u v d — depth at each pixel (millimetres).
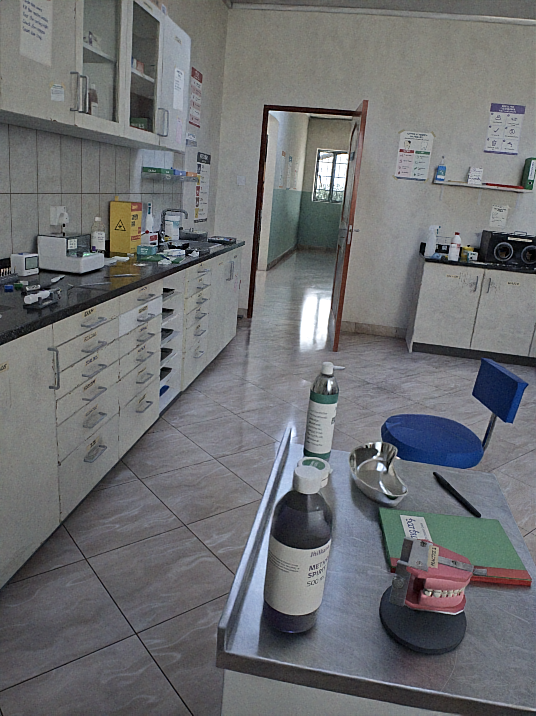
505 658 621
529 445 3155
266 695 623
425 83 4716
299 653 609
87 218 2856
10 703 1337
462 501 950
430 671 597
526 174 4639
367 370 4274
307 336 5114
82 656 1506
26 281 2034
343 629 650
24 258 2166
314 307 6418
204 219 5026
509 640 649
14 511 1615
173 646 1572
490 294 4610
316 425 1024
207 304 3533
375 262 5224
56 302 1800
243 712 637
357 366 4352
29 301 1674
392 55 4700
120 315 2215
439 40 4600
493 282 4579
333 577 740
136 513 2197
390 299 5295
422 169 4918
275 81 4929
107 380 2165
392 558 773
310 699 613
